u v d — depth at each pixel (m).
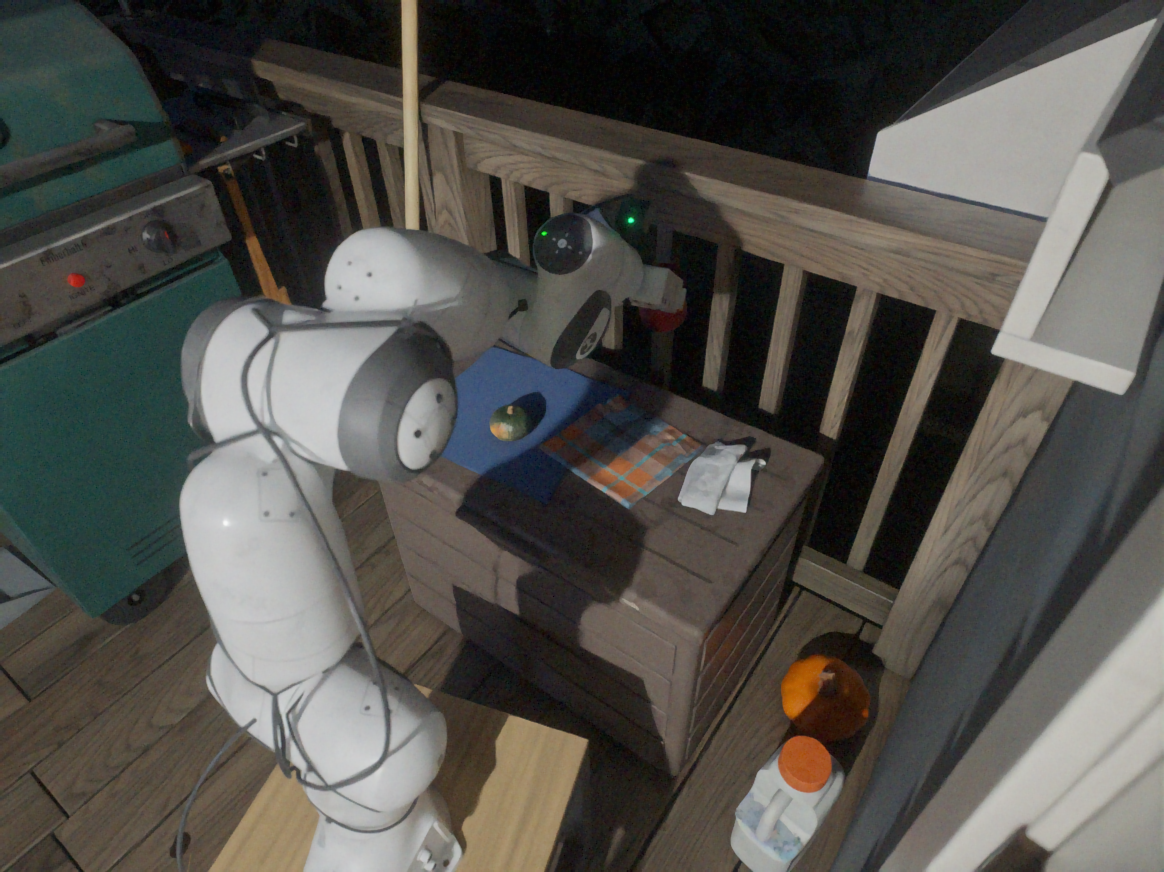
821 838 1.324
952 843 0.382
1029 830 0.331
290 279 2.337
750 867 1.282
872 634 1.626
